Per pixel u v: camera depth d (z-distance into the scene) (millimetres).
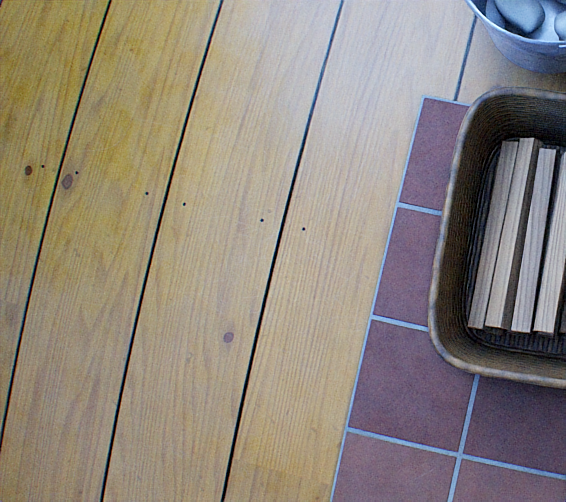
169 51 1396
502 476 1283
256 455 1288
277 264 1339
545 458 1288
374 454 1286
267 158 1367
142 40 1400
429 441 1291
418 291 1329
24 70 1390
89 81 1387
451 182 1235
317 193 1359
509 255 1283
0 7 1414
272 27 1404
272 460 1288
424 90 1388
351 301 1331
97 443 1286
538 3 1371
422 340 1317
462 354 1241
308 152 1370
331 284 1335
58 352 1310
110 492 1272
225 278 1334
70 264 1335
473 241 1336
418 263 1336
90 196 1354
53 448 1282
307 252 1343
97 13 1408
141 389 1302
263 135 1373
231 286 1332
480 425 1296
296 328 1323
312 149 1370
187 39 1400
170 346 1315
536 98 1271
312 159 1368
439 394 1303
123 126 1374
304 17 1407
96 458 1282
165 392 1302
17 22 1405
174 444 1288
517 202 1299
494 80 1391
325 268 1339
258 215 1352
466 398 1303
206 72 1390
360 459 1285
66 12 1408
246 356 1314
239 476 1282
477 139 1308
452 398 1302
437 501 1275
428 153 1365
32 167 1361
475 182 1334
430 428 1294
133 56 1395
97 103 1381
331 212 1354
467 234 1326
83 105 1380
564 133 1346
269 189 1359
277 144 1371
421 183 1357
